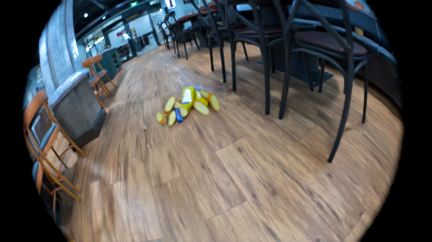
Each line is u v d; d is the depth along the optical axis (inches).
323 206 15.14
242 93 45.95
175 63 97.90
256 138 30.75
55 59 25.84
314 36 20.64
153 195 24.77
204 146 32.52
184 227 18.92
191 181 26.14
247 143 30.33
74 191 25.91
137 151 35.95
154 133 40.43
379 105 23.26
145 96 64.27
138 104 59.48
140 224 19.60
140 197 24.63
